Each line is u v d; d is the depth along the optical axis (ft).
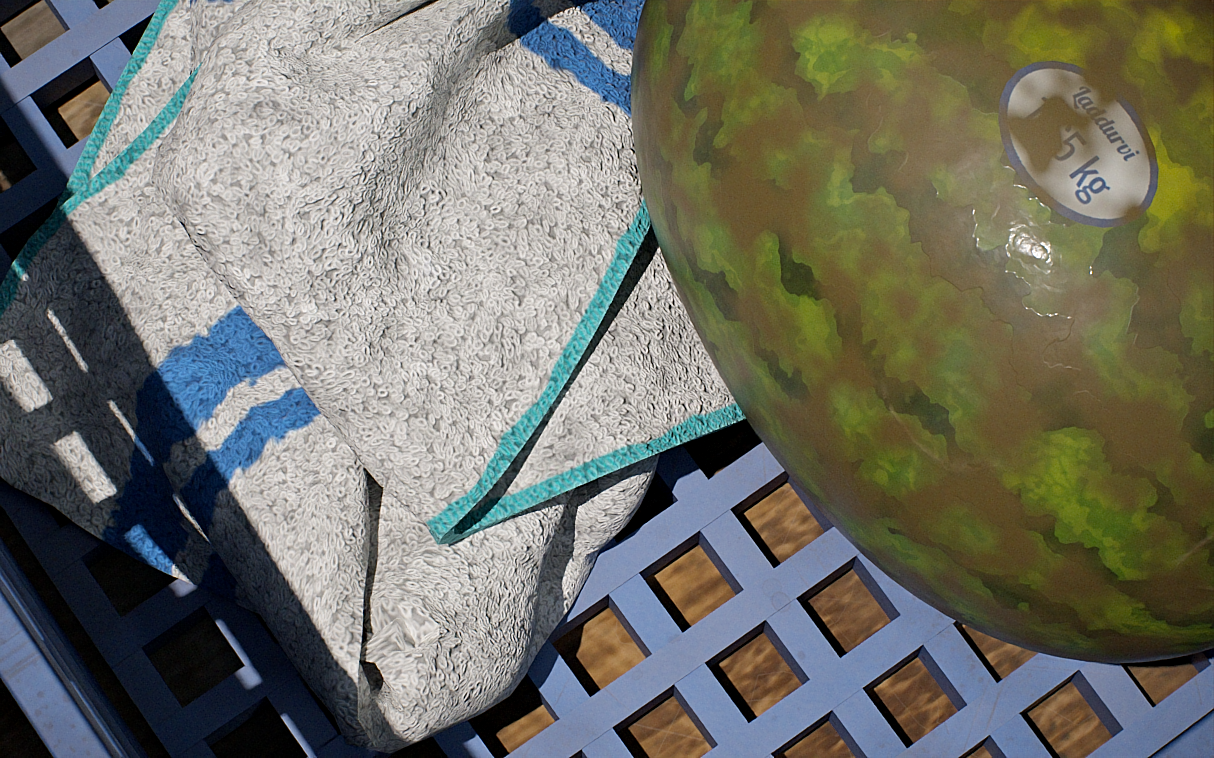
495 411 2.159
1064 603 2.012
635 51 2.151
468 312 2.170
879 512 2.039
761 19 2.016
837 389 2.006
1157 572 1.980
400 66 2.134
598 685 2.328
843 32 1.983
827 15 1.991
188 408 2.220
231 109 2.117
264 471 2.192
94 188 2.308
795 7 2.004
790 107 1.992
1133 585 1.988
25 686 1.664
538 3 2.238
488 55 2.206
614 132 2.227
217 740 2.306
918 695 2.326
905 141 1.954
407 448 2.142
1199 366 1.926
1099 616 2.016
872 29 1.976
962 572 2.029
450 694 2.157
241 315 2.251
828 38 1.986
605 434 2.184
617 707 2.277
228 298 2.259
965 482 1.977
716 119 2.032
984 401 1.950
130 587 2.347
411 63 2.136
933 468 1.985
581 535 2.266
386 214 2.150
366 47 2.162
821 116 1.979
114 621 2.294
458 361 2.160
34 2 2.467
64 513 2.282
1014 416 1.945
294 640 2.168
